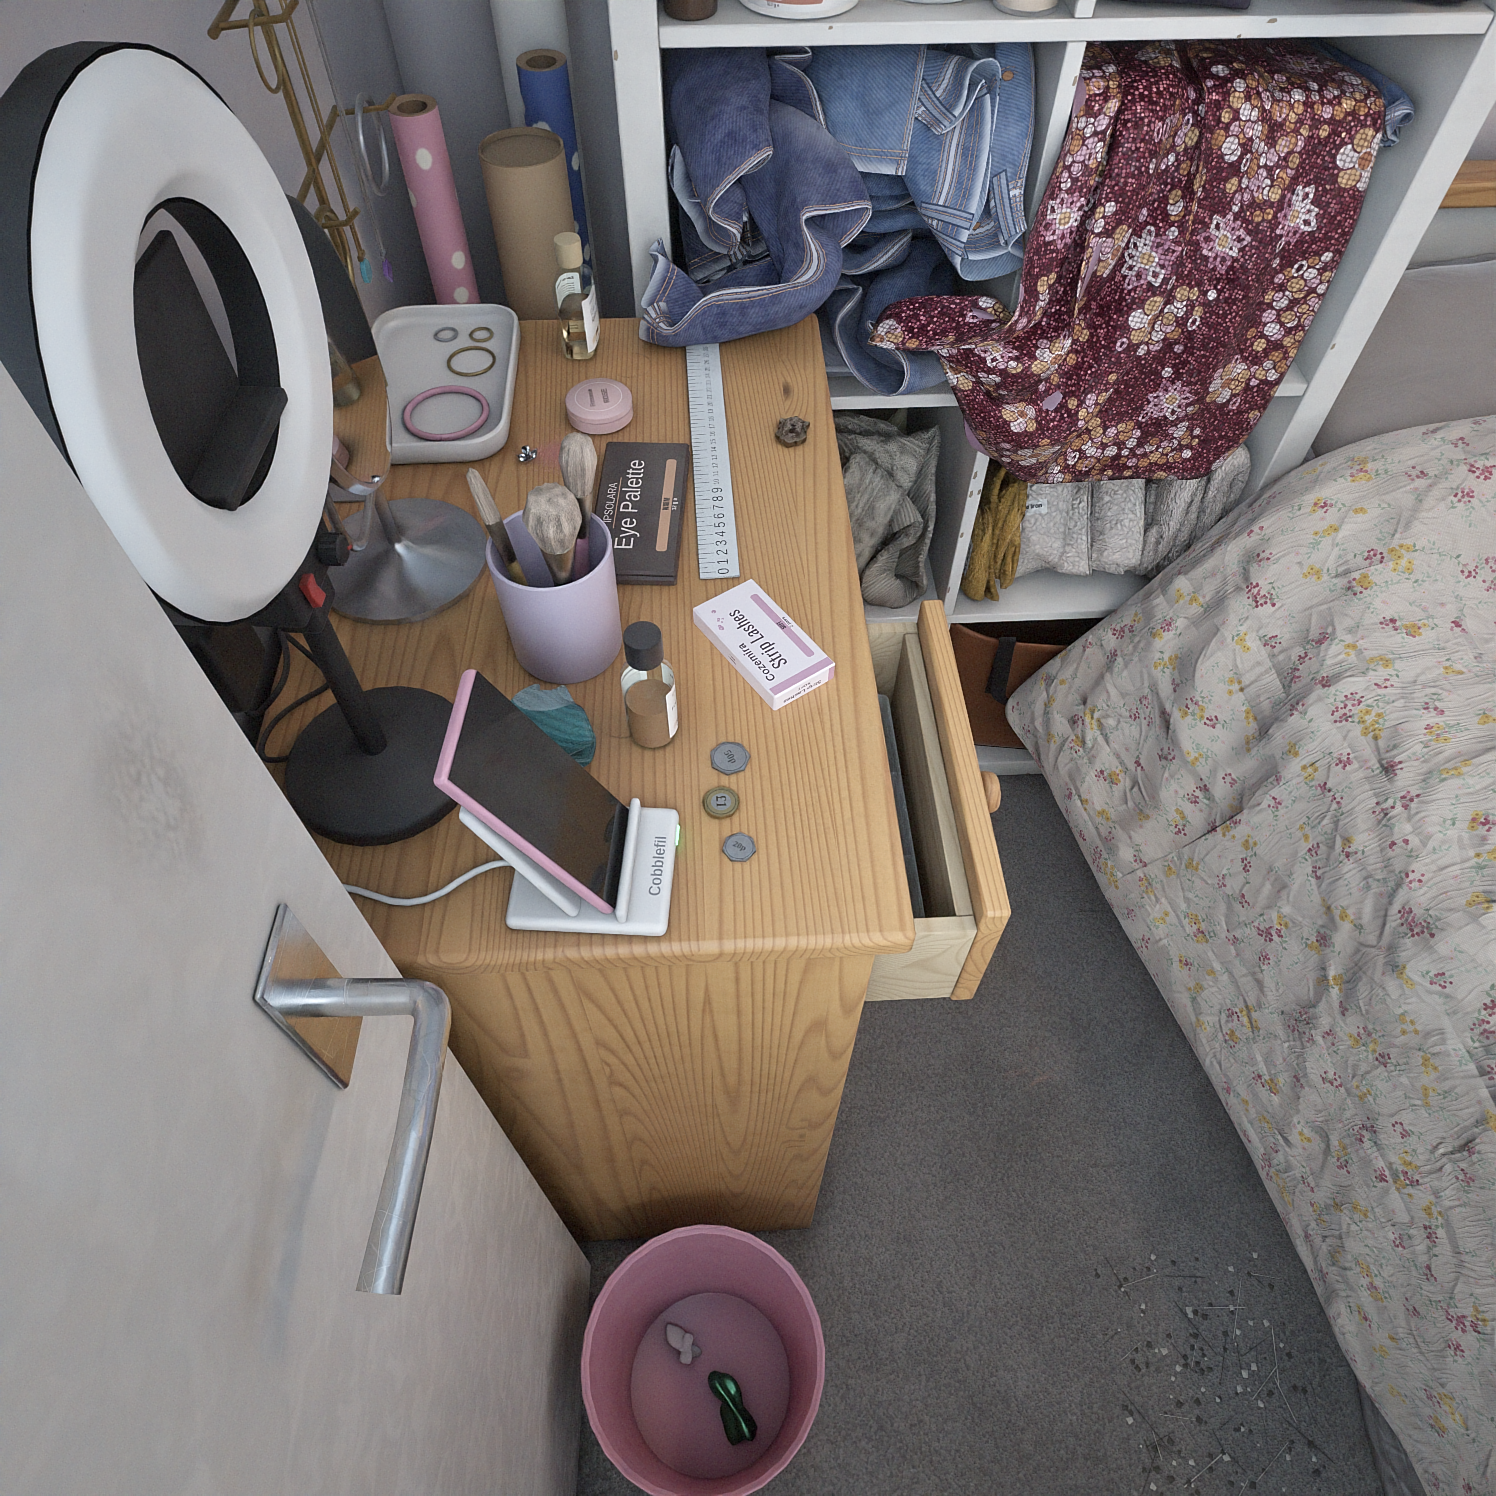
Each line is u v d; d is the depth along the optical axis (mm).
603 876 601
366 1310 521
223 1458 376
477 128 1265
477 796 517
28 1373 274
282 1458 424
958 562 1336
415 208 1004
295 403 505
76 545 299
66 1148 291
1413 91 961
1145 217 988
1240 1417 1212
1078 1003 1505
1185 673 1237
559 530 594
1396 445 1130
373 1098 535
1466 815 962
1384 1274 1023
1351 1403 1221
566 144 1046
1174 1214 1340
